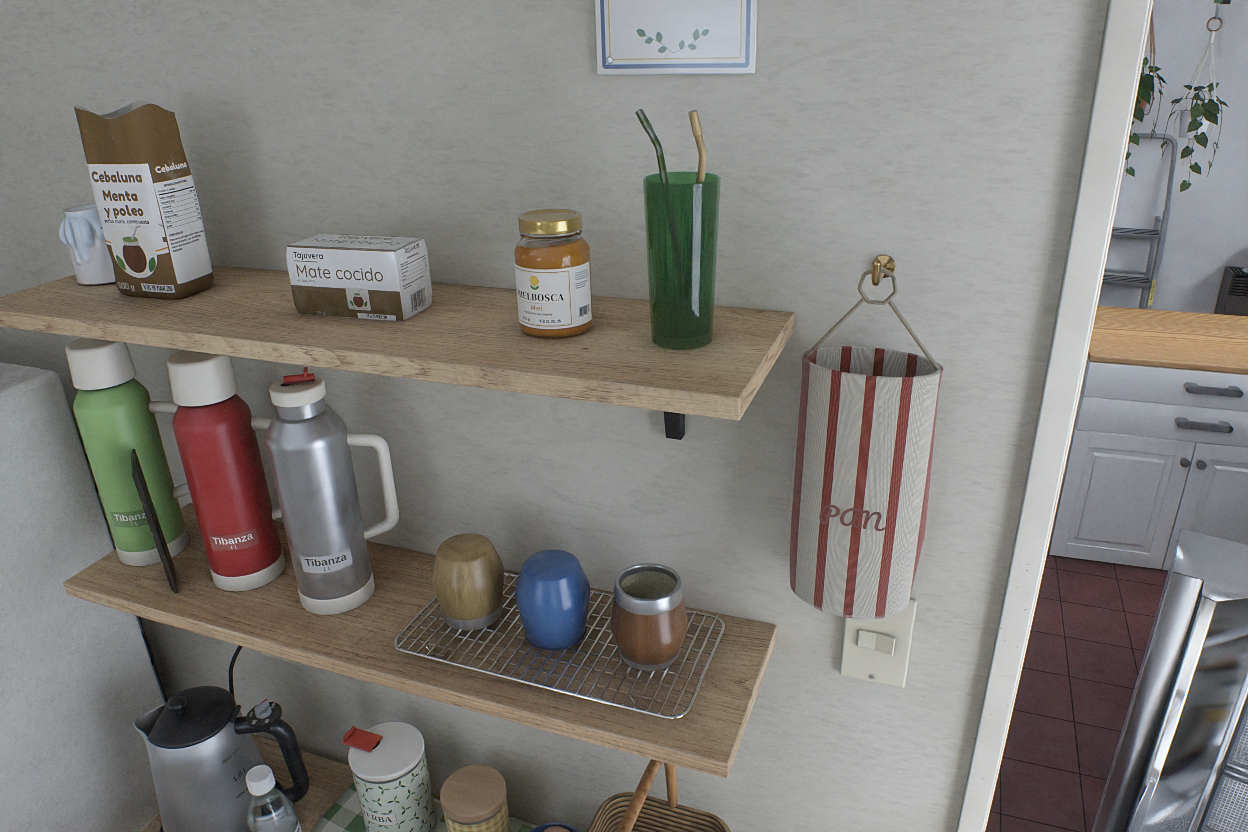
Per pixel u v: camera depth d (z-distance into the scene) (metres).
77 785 1.249
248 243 1.043
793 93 0.756
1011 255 0.744
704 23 0.753
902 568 0.822
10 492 1.106
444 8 0.837
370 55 0.886
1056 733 2.376
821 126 0.758
